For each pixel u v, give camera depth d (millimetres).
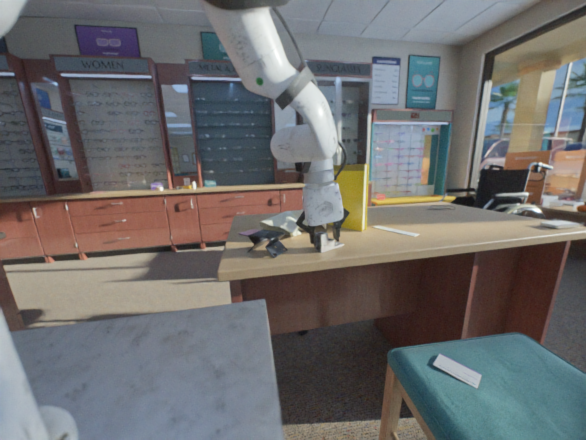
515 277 971
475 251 666
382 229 826
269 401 217
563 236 720
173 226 2711
